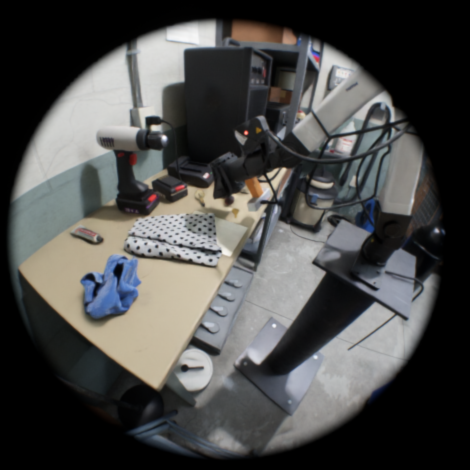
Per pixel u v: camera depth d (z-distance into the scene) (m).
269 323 1.238
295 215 1.963
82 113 0.438
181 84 0.726
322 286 0.552
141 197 0.542
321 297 0.553
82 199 0.530
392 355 1.069
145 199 0.550
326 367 1.047
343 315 0.507
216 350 1.080
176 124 0.793
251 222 0.568
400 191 0.318
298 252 1.753
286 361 0.860
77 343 0.649
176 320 0.342
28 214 0.397
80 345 0.666
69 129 0.424
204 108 0.660
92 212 0.575
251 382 0.990
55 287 0.369
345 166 1.939
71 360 0.633
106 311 0.311
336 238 0.504
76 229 0.485
